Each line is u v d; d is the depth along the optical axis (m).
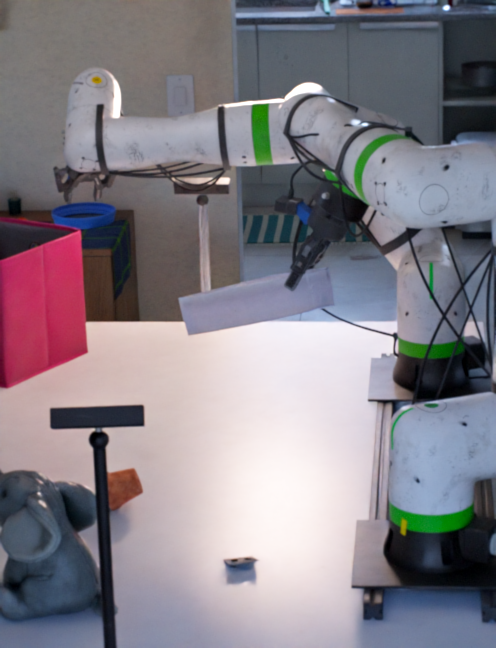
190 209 5.455
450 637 2.871
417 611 2.955
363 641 2.866
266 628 2.915
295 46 8.430
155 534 3.258
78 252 4.110
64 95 5.383
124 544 3.223
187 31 5.297
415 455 2.956
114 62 5.342
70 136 3.729
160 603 3.007
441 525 2.986
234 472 3.509
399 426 2.969
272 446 3.627
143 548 3.205
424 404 2.998
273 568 3.116
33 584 2.942
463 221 2.941
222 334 4.283
